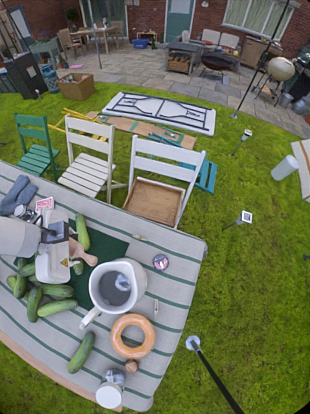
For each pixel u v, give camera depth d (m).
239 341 0.926
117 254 0.550
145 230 0.592
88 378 0.349
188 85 2.686
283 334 0.896
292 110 2.555
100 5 2.055
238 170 1.677
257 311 1.018
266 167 1.727
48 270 0.280
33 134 1.039
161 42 4.060
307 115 2.348
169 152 0.788
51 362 0.361
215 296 1.095
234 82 2.942
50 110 2.251
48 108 2.302
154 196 1.004
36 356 0.366
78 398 0.709
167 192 1.018
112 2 2.197
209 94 2.537
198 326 0.987
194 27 3.484
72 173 1.100
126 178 1.613
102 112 2.154
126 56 3.659
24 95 2.465
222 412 0.644
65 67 3.316
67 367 0.360
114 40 4.562
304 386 0.641
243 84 2.934
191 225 1.374
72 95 2.333
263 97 2.694
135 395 0.329
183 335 0.974
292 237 1.288
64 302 0.439
